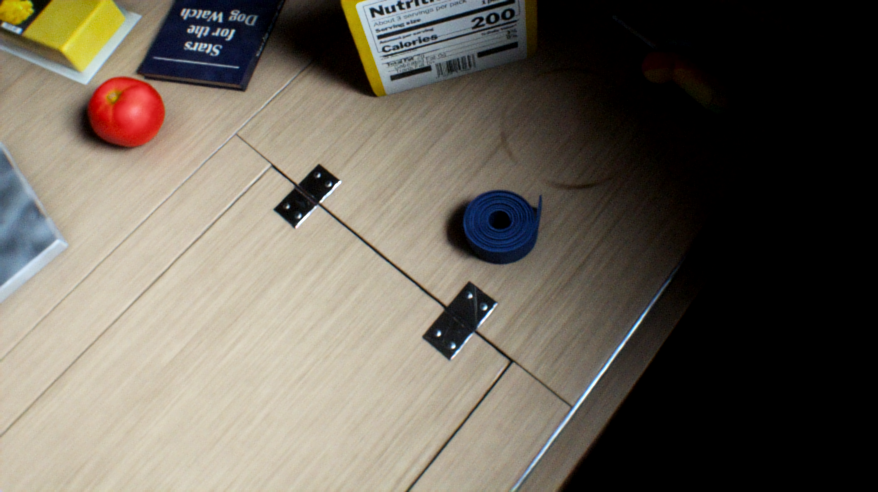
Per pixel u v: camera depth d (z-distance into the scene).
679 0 0.630
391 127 0.600
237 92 0.643
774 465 1.044
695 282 0.521
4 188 0.605
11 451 0.497
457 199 0.557
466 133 0.587
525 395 0.473
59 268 0.572
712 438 1.078
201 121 0.632
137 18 0.711
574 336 0.489
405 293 0.522
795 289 1.179
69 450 0.492
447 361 0.492
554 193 0.548
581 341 0.487
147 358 0.522
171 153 0.618
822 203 1.251
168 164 0.612
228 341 0.521
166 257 0.565
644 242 0.518
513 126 0.585
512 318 0.502
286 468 0.468
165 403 0.502
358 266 0.539
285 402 0.492
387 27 0.543
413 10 0.534
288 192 0.581
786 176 0.711
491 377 0.482
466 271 0.525
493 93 0.604
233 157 0.606
